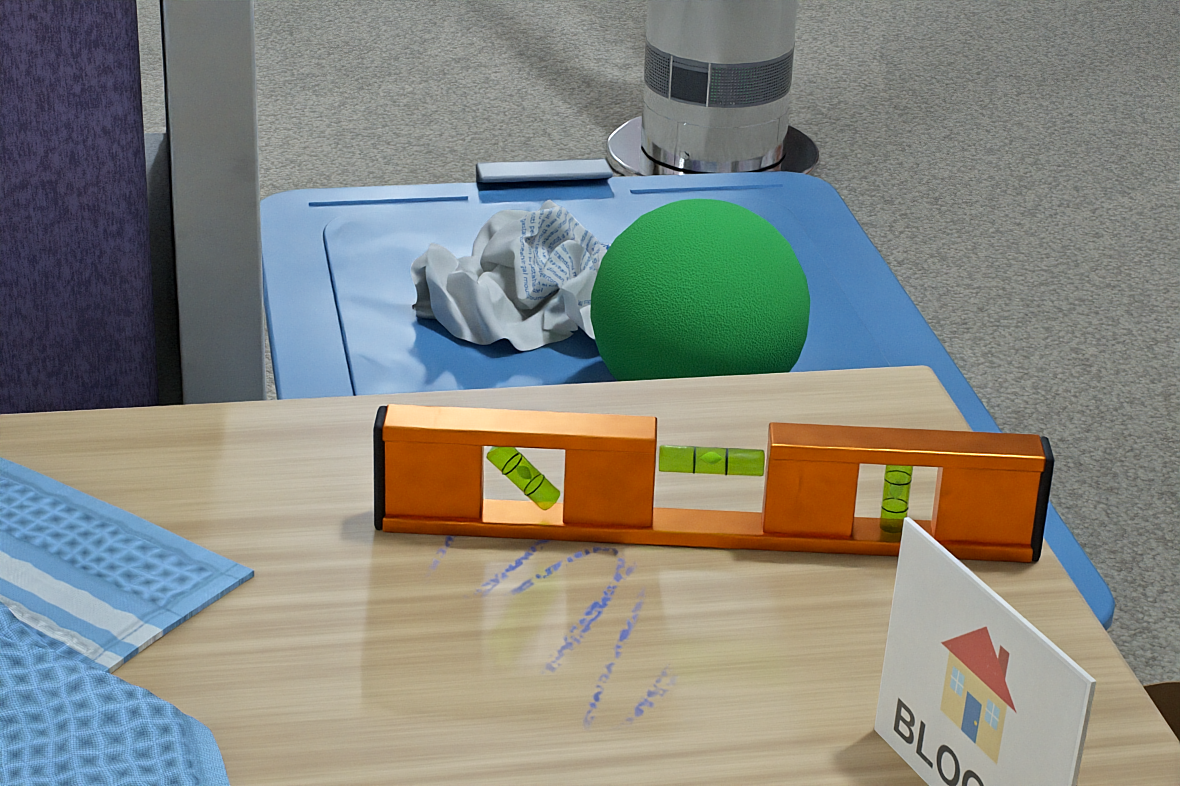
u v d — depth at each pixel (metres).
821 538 0.808
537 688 0.734
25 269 1.004
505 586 0.785
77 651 0.738
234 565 0.786
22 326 1.016
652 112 2.318
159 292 1.164
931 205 2.294
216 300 0.983
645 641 0.759
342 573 0.788
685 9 2.242
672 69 2.276
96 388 1.037
